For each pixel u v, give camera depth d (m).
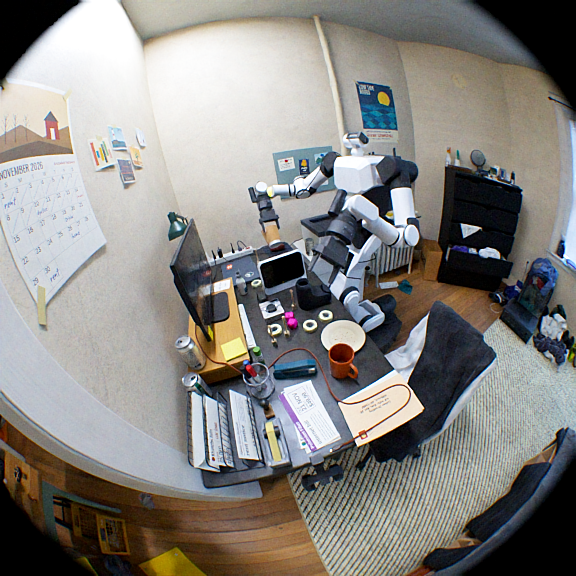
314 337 0.819
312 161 1.539
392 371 0.608
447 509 0.407
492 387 0.891
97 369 0.288
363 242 1.037
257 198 1.197
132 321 0.488
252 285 1.164
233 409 0.537
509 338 1.106
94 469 0.171
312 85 1.190
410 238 0.672
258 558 0.436
